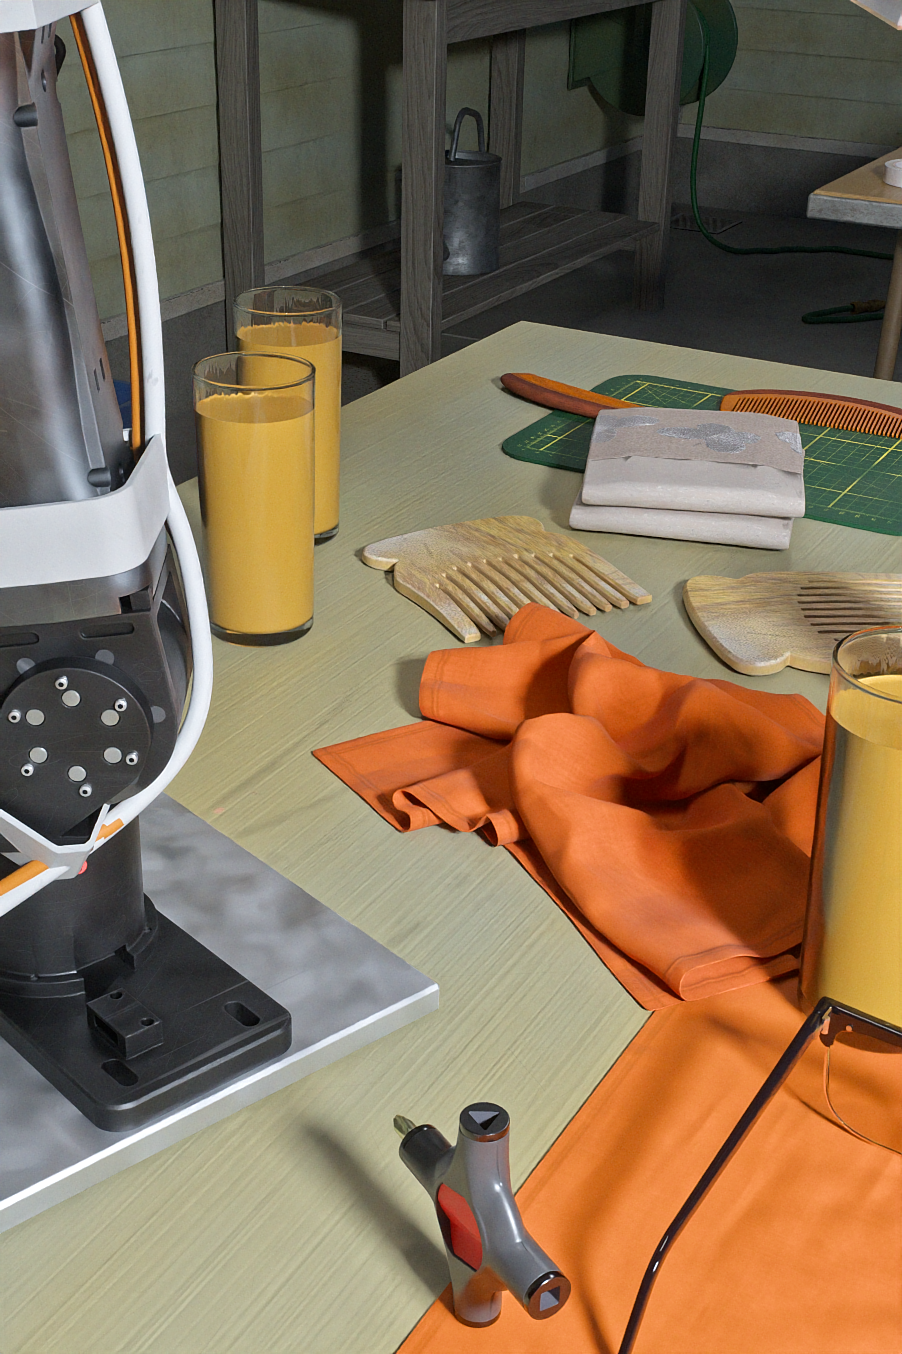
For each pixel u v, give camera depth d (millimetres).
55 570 553
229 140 3551
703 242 5203
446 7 3261
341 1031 622
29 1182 552
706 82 4890
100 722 569
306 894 698
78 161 3262
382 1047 634
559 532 1081
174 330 3605
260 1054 602
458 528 1060
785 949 685
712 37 4909
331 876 733
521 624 895
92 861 608
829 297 4660
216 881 705
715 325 4391
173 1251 545
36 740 571
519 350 1432
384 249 4242
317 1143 589
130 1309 524
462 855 750
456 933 698
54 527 547
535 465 1188
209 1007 616
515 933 699
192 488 1134
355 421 1262
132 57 3333
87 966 636
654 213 4388
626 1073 623
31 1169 557
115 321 3425
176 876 708
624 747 788
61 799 581
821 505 1123
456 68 4368
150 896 694
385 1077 620
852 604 971
